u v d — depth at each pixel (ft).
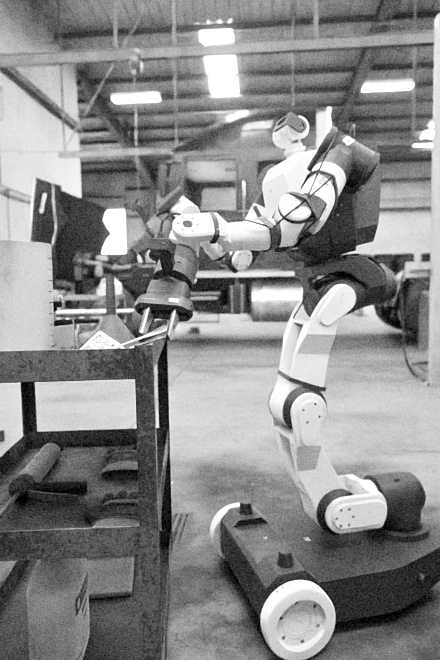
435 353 16.485
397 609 5.088
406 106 69.463
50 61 22.829
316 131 25.621
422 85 62.470
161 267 3.669
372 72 59.933
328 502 5.355
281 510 7.691
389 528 5.670
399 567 5.059
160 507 3.904
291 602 4.531
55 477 4.766
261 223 3.927
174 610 5.375
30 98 45.637
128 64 57.491
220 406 14.279
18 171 43.241
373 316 49.631
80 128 56.414
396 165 92.879
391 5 41.696
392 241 94.101
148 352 3.262
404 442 10.823
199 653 4.743
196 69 58.782
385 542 5.545
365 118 72.561
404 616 5.215
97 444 5.661
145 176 88.282
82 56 22.699
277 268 26.301
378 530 5.746
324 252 5.064
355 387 16.526
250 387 16.813
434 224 16.152
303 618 4.648
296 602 4.607
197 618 5.240
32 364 3.242
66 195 32.858
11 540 3.331
